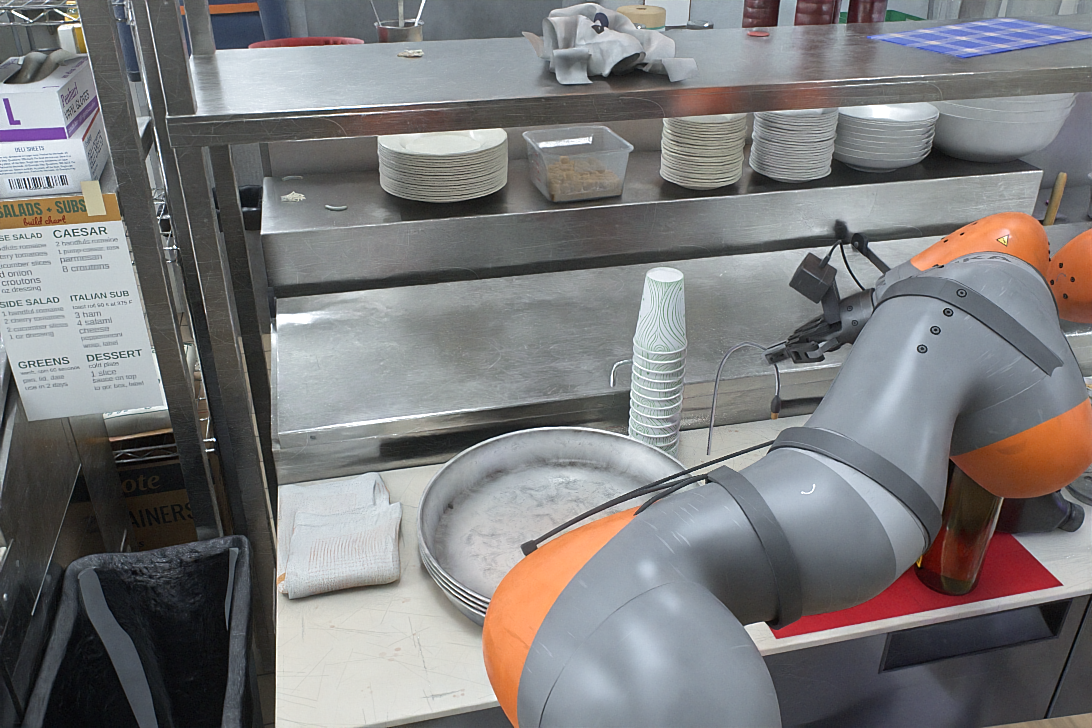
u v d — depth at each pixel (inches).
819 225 77.45
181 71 50.15
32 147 50.30
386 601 48.74
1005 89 62.32
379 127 53.90
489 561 49.83
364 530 51.66
